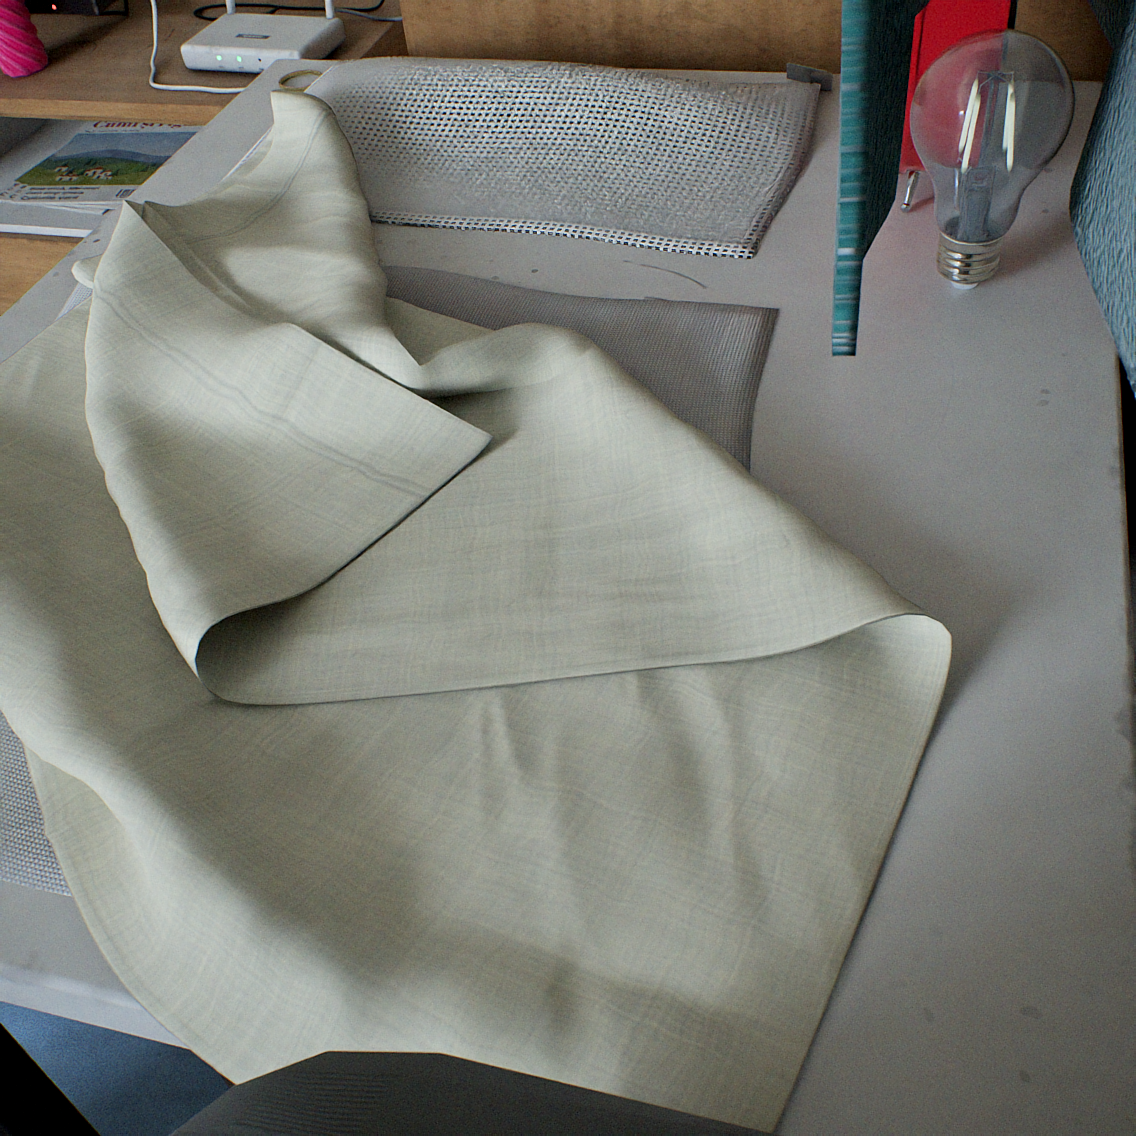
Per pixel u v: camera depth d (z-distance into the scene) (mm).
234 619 415
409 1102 172
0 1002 1163
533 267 573
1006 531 421
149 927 330
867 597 381
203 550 422
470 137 661
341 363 472
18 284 1827
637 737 367
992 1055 293
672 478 436
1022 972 307
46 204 1802
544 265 574
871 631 389
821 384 489
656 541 422
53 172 1863
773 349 509
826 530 429
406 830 350
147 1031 333
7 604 400
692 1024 302
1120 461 442
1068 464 443
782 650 383
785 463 456
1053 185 587
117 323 524
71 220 1770
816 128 651
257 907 317
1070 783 346
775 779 353
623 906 327
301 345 476
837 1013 304
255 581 413
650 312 536
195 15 1747
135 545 433
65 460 490
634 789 354
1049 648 382
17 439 500
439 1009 304
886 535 424
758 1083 291
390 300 541
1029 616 392
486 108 668
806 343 511
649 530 426
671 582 408
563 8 757
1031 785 347
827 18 719
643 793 352
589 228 592
